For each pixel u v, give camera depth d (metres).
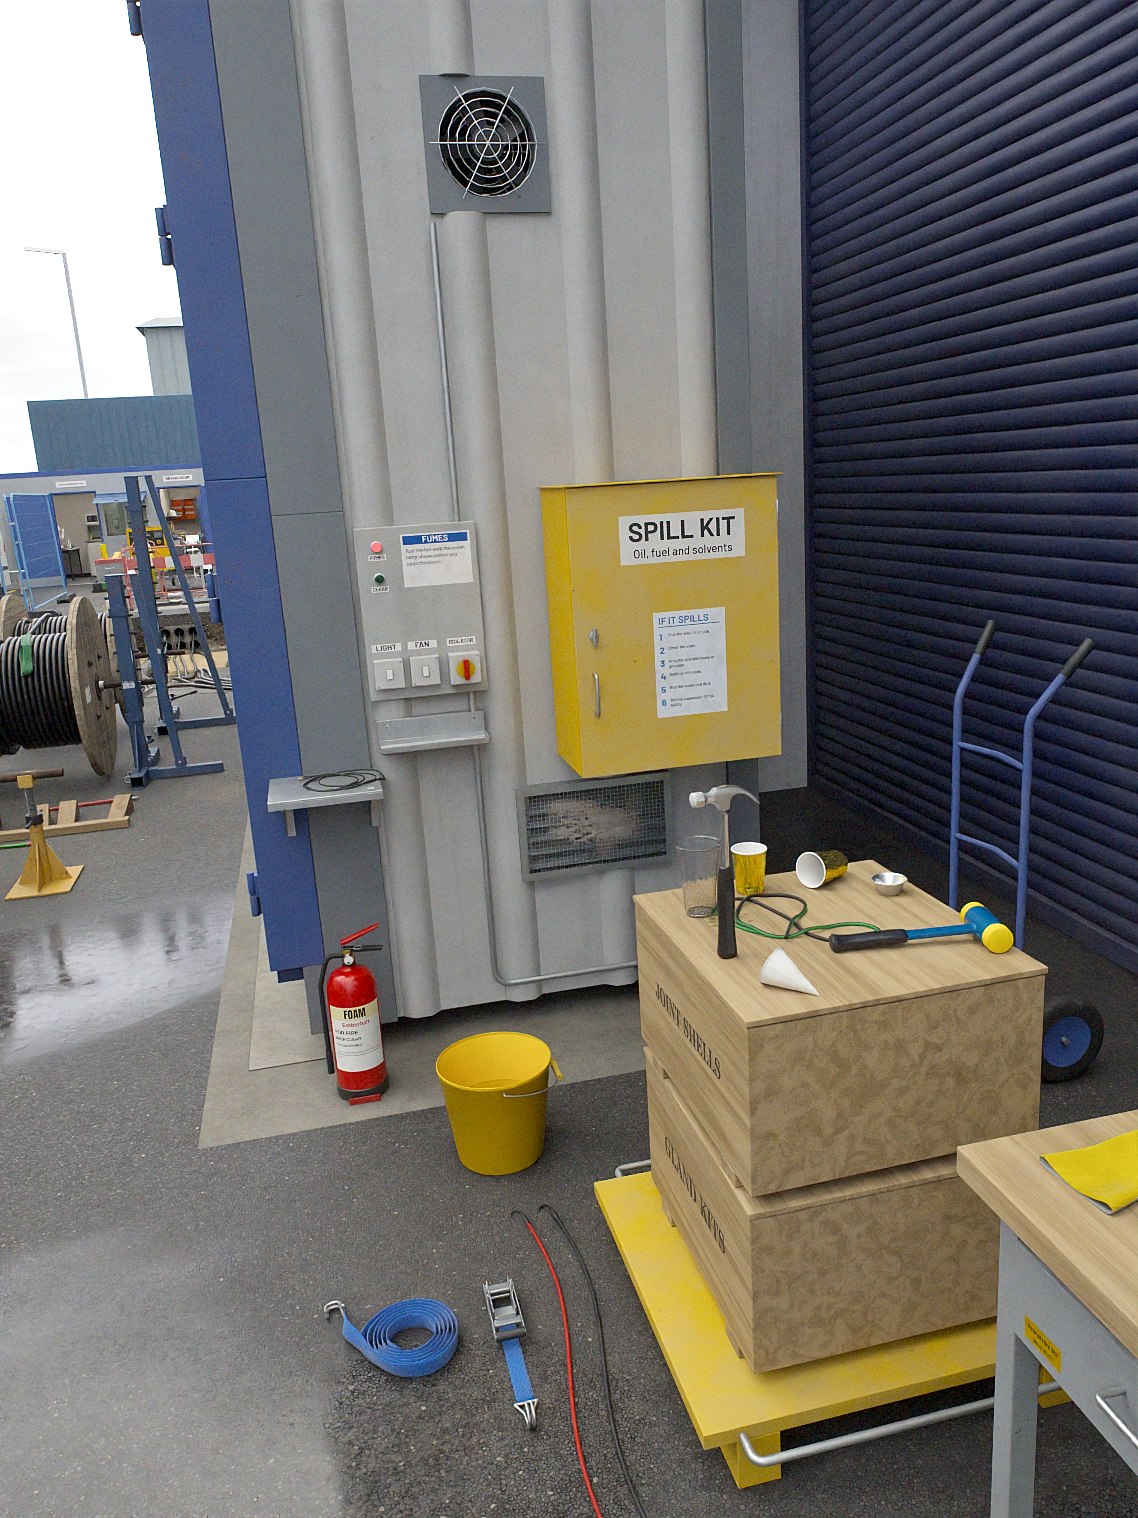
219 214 2.993
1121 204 3.524
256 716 3.301
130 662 7.201
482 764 3.529
